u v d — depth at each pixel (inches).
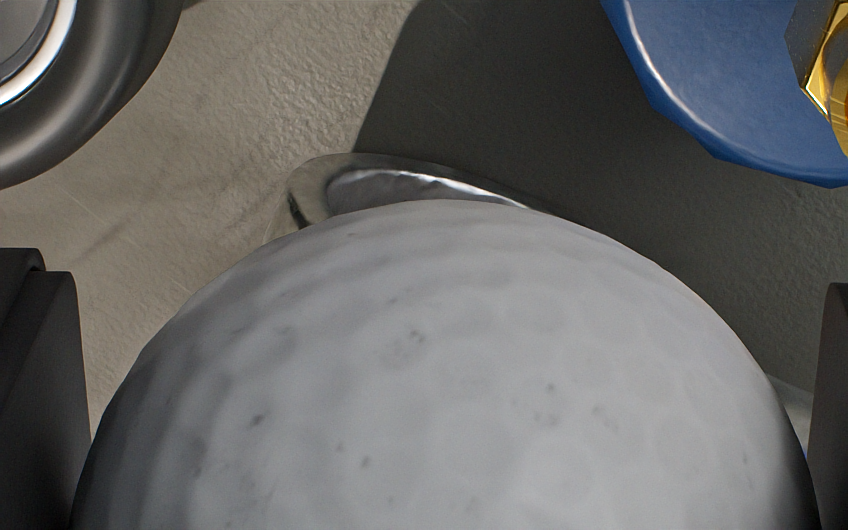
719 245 10.87
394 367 3.48
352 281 3.65
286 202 9.23
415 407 3.44
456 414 3.43
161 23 9.11
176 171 10.91
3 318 3.83
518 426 3.44
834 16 6.85
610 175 10.75
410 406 3.44
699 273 10.94
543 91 10.58
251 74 10.65
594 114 10.61
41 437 3.87
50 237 11.12
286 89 10.67
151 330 11.32
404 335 3.53
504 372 3.49
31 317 3.88
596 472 3.45
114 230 11.08
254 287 3.76
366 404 3.45
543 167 10.75
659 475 3.51
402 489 3.38
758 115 9.46
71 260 11.17
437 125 10.70
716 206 10.77
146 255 11.13
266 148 10.82
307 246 3.85
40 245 11.15
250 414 3.51
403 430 3.42
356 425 3.43
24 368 3.71
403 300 3.59
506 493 3.39
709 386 3.71
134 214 11.03
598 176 10.75
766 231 10.81
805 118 9.45
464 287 3.62
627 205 10.81
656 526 3.48
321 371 3.51
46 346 3.90
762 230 10.81
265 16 10.51
